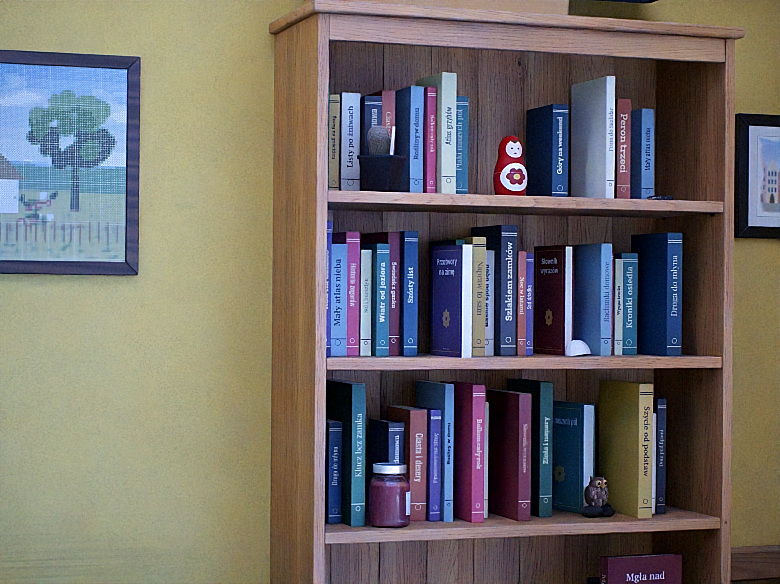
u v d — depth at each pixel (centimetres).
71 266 316.3
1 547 314.3
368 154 318.9
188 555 325.2
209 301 326.4
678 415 345.4
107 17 320.2
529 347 328.1
